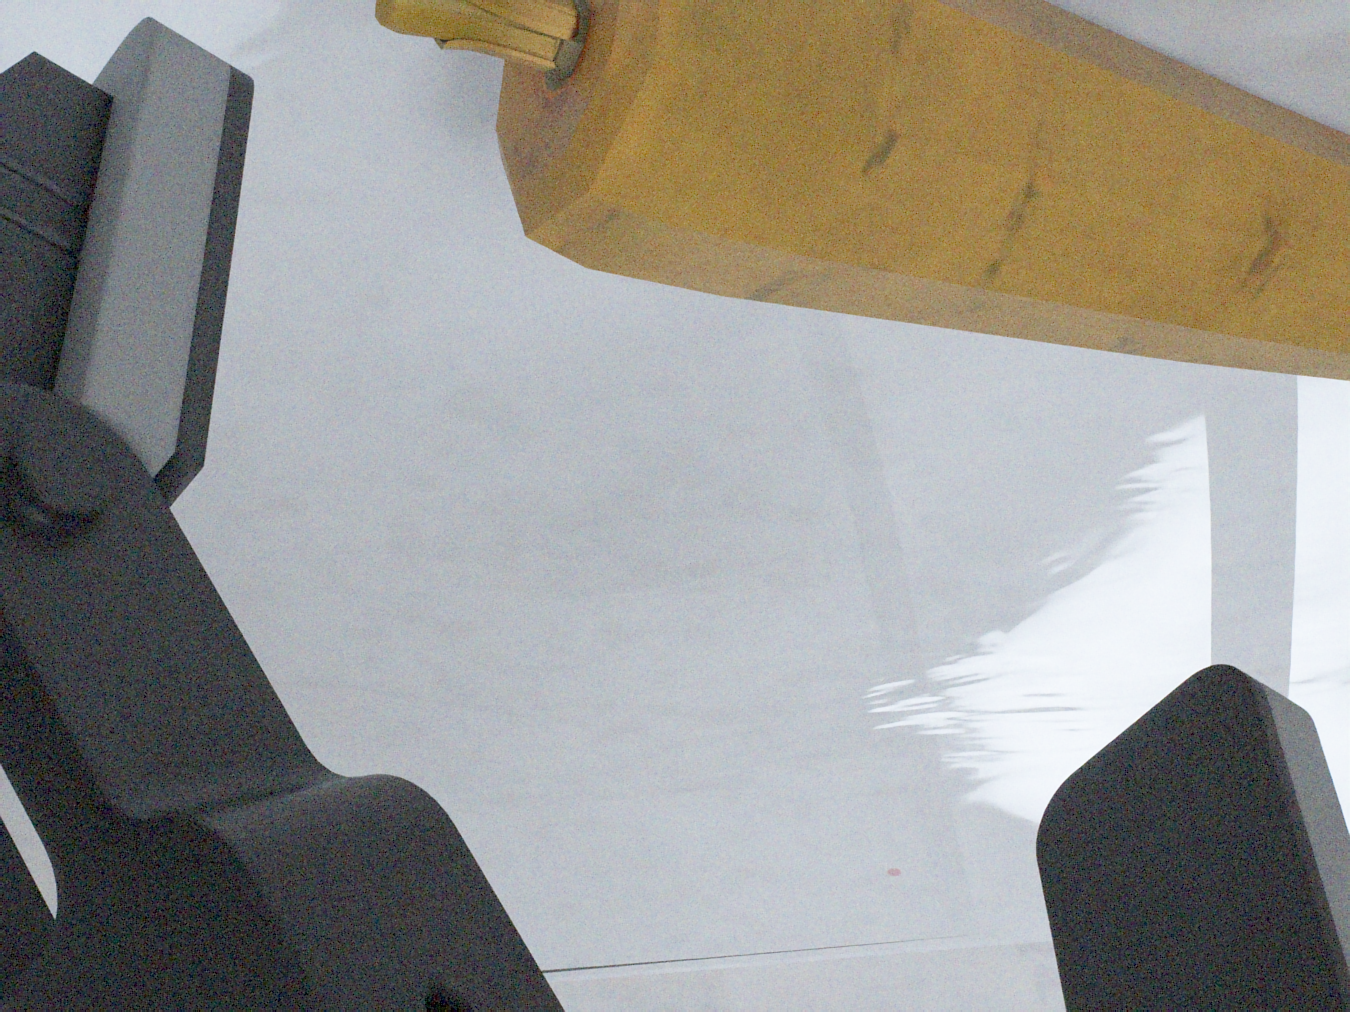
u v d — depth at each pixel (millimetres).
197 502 303
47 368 130
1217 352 240
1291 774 181
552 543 311
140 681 112
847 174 209
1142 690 342
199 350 132
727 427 291
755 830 376
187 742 112
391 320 274
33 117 142
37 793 109
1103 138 220
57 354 131
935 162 211
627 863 385
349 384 283
